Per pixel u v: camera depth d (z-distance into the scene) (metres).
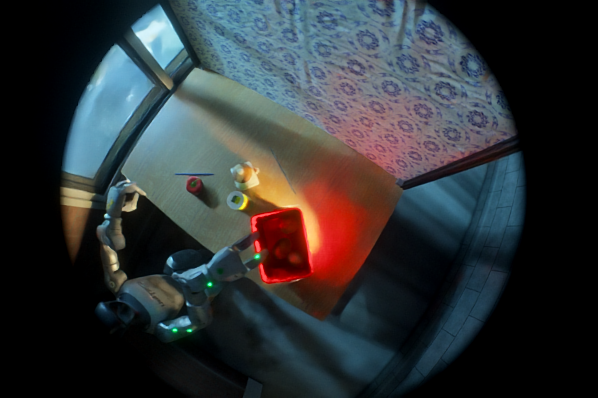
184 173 0.974
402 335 1.592
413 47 0.363
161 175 0.979
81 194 0.811
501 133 0.370
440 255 1.692
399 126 0.646
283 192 0.971
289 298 0.908
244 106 1.027
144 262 1.667
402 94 0.515
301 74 0.706
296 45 0.576
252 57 0.759
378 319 1.618
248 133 1.007
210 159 0.990
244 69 0.882
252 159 0.990
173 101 1.034
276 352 1.576
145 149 0.997
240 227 0.949
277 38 0.585
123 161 1.023
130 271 1.593
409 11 0.290
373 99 0.611
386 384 1.350
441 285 1.648
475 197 1.766
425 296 1.641
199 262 1.309
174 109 1.027
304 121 1.017
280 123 1.015
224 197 0.966
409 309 1.627
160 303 0.628
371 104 0.639
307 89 0.775
